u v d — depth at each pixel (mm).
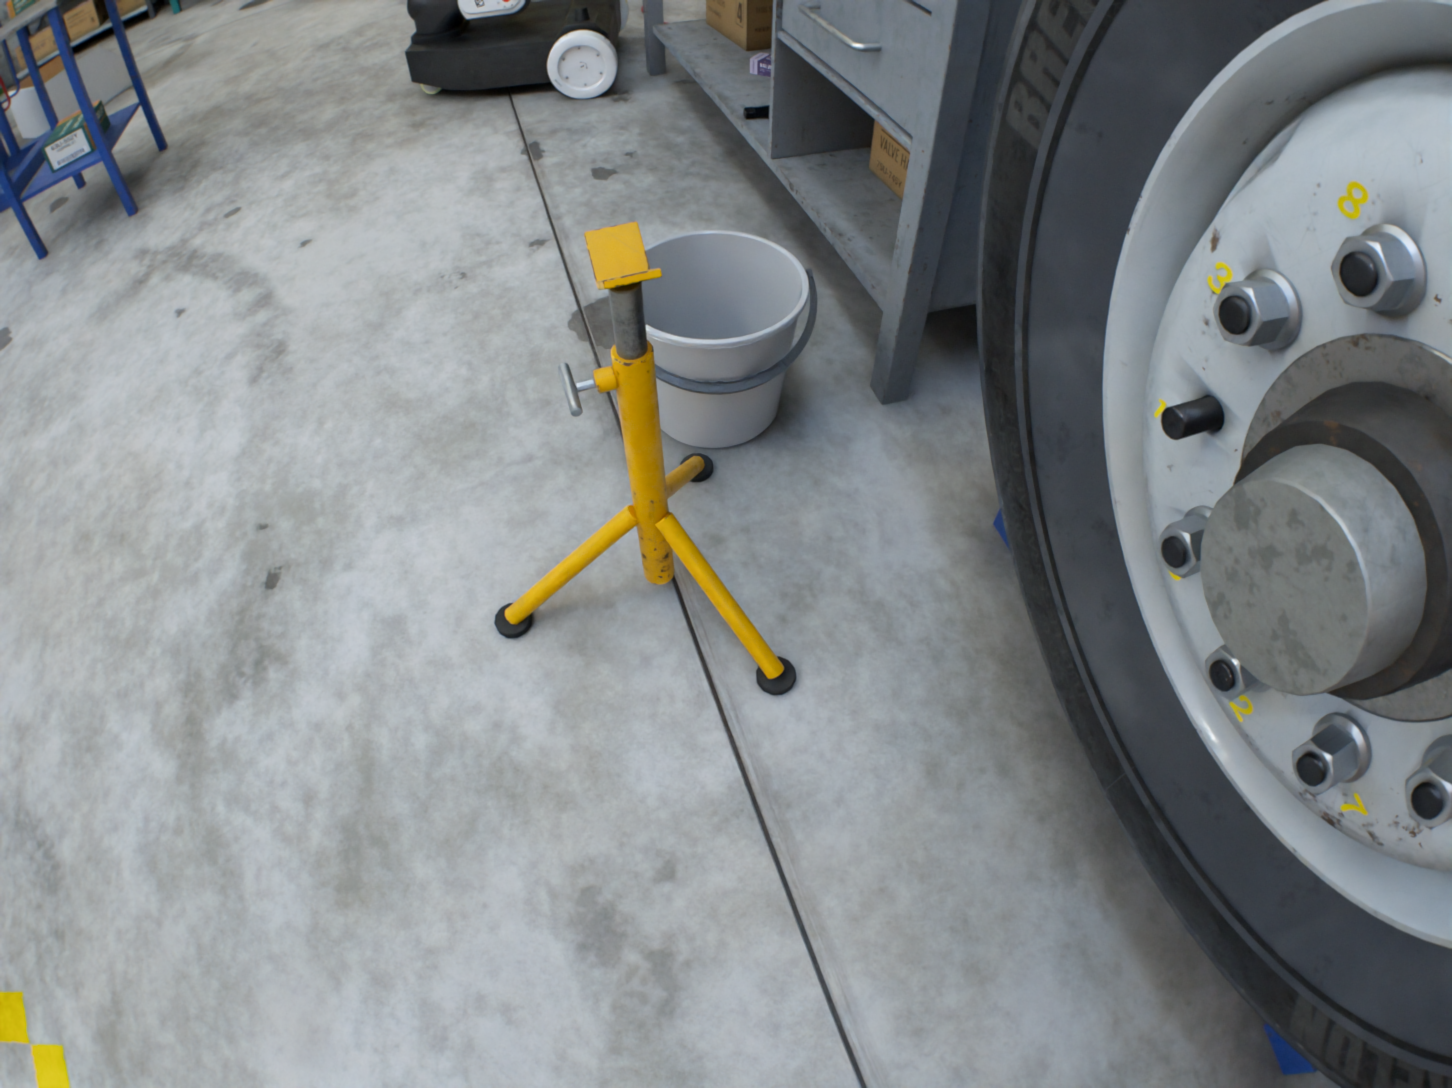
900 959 787
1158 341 484
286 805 876
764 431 1237
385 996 750
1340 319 327
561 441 1226
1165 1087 674
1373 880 413
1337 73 332
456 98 2059
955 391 1296
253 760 908
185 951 753
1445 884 361
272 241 1629
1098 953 776
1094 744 721
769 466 1195
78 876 787
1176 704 611
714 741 942
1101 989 751
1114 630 666
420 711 959
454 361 1344
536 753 930
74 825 829
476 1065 713
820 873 846
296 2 3094
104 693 951
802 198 1366
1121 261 541
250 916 789
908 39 878
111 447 1245
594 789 905
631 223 660
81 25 3387
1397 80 283
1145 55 426
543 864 850
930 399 1283
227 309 1477
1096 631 685
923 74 846
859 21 972
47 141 1586
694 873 847
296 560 1094
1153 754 634
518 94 2049
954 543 1112
